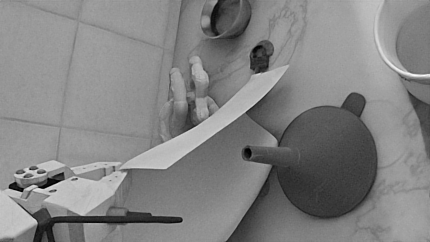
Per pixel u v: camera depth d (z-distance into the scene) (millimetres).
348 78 339
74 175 231
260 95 325
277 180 384
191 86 487
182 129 524
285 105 392
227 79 468
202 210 364
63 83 445
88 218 155
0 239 137
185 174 377
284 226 368
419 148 278
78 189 195
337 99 345
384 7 223
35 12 413
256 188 367
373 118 314
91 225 184
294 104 383
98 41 479
